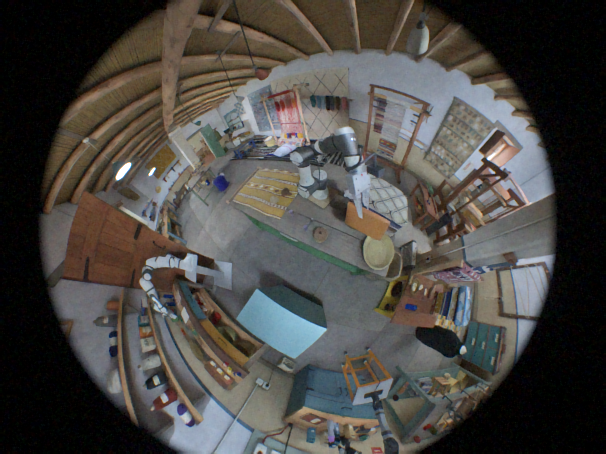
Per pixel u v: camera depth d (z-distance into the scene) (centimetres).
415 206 124.3
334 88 97.4
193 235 191.1
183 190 306.3
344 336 78.2
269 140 284.3
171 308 43.0
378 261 57.9
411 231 120.6
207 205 220.1
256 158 271.8
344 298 107.4
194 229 199.0
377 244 63.0
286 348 40.4
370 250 62.5
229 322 83.8
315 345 77.7
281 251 147.2
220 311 91.6
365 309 92.5
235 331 77.0
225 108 209.5
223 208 203.6
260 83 112.3
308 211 82.9
